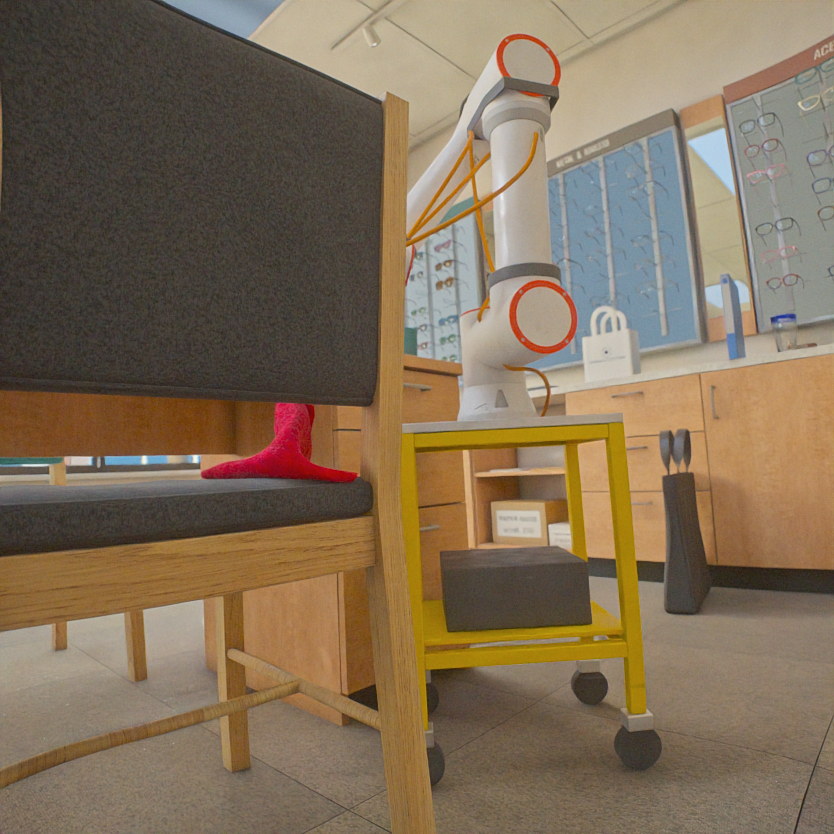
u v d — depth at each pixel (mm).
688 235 2474
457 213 3379
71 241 436
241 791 865
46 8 423
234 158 525
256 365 548
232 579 529
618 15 2637
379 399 643
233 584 529
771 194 2206
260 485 575
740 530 1985
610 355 2376
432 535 1312
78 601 441
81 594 443
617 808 769
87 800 847
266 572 552
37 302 423
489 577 931
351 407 1173
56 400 1133
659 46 2636
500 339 910
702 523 2074
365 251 634
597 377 2410
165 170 484
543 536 2626
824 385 1820
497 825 752
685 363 2537
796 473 1870
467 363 1039
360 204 627
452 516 1369
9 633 1870
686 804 762
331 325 599
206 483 560
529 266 886
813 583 1876
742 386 1996
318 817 790
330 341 599
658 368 2618
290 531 573
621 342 2350
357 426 1180
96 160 445
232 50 522
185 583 500
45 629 1920
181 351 501
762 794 771
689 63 2538
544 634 892
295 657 1213
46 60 420
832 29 2176
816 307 2138
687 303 2478
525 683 1275
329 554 601
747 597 1904
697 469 2092
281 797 847
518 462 3100
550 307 885
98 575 454
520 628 927
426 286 3550
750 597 1900
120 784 887
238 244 534
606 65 2826
